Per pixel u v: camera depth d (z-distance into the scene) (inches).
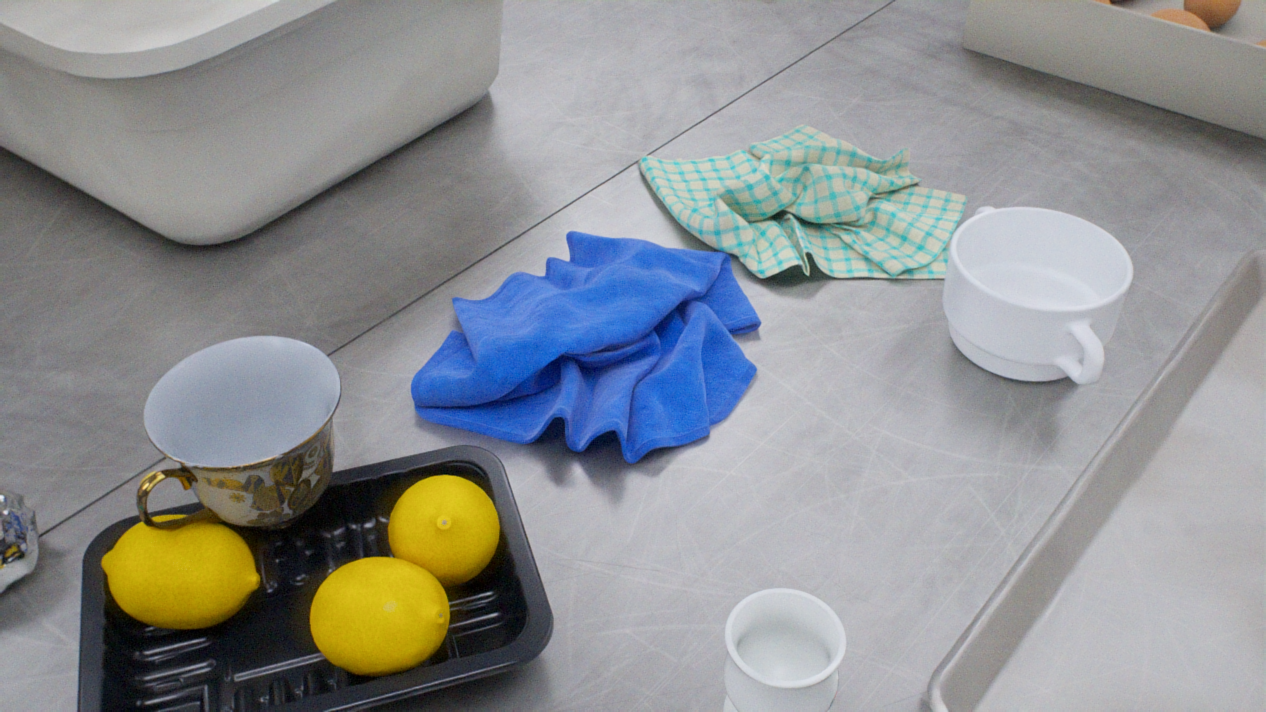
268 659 22.86
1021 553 24.96
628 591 24.25
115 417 28.16
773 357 29.69
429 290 31.79
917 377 29.11
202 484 22.15
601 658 23.04
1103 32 38.81
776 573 24.59
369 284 32.00
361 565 21.89
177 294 31.70
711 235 32.65
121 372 29.36
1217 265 32.48
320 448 22.70
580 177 35.94
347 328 30.61
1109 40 38.82
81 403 28.53
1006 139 37.49
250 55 29.83
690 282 29.93
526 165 36.46
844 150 34.24
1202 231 33.69
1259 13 43.79
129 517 24.20
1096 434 27.60
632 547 25.12
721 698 22.37
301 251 33.14
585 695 22.43
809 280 32.05
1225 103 37.57
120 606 22.65
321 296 31.61
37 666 22.96
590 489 26.37
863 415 28.11
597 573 24.60
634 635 23.44
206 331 30.54
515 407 28.21
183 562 22.15
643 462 26.98
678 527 25.53
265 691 22.41
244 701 22.12
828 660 21.37
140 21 27.95
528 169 36.29
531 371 27.33
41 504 26.10
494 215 34.43
